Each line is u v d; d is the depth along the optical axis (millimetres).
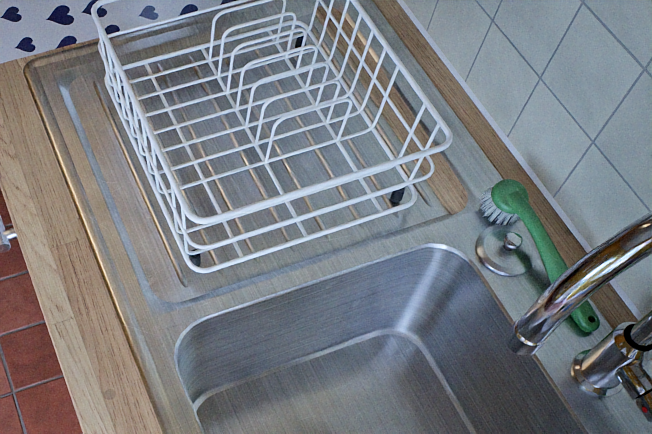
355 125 957
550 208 891
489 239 858
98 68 1000
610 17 737
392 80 853
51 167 919
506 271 841
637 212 780
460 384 942
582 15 768
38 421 1735
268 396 962
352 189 909
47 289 838
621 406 771
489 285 839
